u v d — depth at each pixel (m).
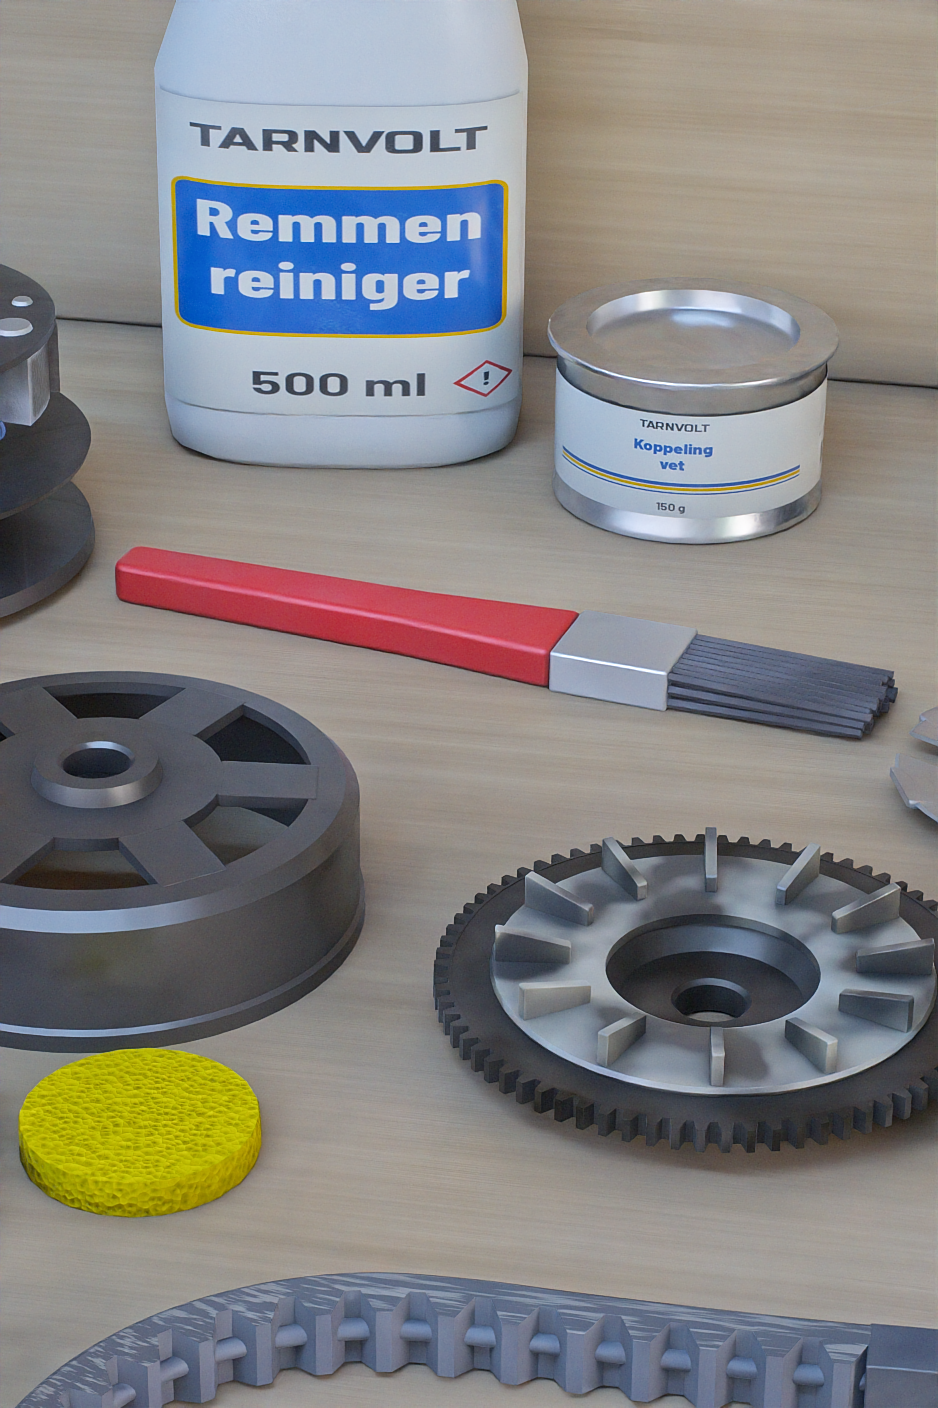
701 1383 0.626
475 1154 0.700
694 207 1.034
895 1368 0.617
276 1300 0.631
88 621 0.905
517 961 0.732
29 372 0.898
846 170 1.020
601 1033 0.695
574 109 1.027
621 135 1.028
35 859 0.738
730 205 1.031
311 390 0.976
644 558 0.942
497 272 0.968
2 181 1.069
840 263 1.033
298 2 0.929
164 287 0.977
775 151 1.022
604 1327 0.630
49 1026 0.728
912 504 0.974
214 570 0.907
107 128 1.055
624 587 0.926
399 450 0.985
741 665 0.866
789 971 0.745
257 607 0.899
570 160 1.034
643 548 0.947
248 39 0.934
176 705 0.795
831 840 0.811
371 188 0.949
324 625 0.894
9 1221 0.679
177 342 0.980
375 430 0.982
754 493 0.946
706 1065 0.699
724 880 0.762
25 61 1.050
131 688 0.807
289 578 0.903
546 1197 0.687
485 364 0.978
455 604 0.891
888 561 0.942
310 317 0.966
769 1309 0.657
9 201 1.072
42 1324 0.651
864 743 0.852
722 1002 0.744
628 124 1.026
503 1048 0.707
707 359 0.954
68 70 1.049
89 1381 0.611
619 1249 0.673
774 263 1.037
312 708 0.865
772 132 1.019
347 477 0.986
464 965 0.735
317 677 0.879
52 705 0.795
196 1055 0.715
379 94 0.938
